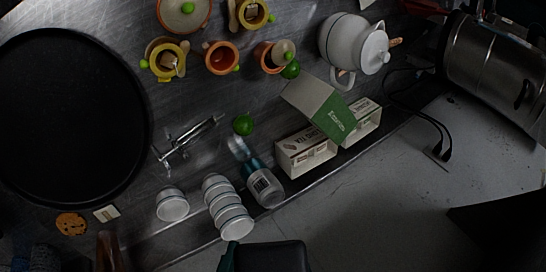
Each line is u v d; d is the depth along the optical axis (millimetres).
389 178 594
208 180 484
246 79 427
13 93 192
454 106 775
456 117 726
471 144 617
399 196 547
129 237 487
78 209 347
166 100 366
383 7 492
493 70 390
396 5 510
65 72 238
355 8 453
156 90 346
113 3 233
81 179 337
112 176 375
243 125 437
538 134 469
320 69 508
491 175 511
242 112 466
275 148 575
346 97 617
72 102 267
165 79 324
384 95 724
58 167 297
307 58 471
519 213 270
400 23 561
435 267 388
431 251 419
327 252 479
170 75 311
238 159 536
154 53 280
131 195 428
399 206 526
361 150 642
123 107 324
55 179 302
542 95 273
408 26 588
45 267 329
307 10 401
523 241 213
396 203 534
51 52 209
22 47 173
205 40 343
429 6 431
